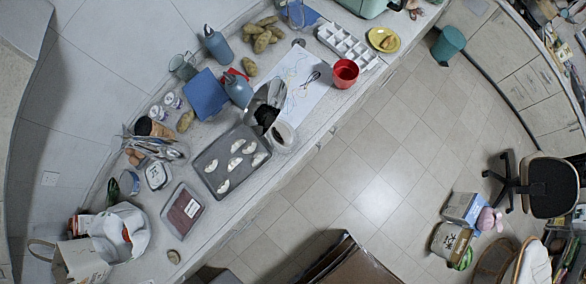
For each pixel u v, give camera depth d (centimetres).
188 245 58.7
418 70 161.8
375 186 141.0
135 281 53.7
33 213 26.7
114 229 55.5
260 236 135.3
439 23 156.9
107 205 59.1
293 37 75.9
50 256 30.4
